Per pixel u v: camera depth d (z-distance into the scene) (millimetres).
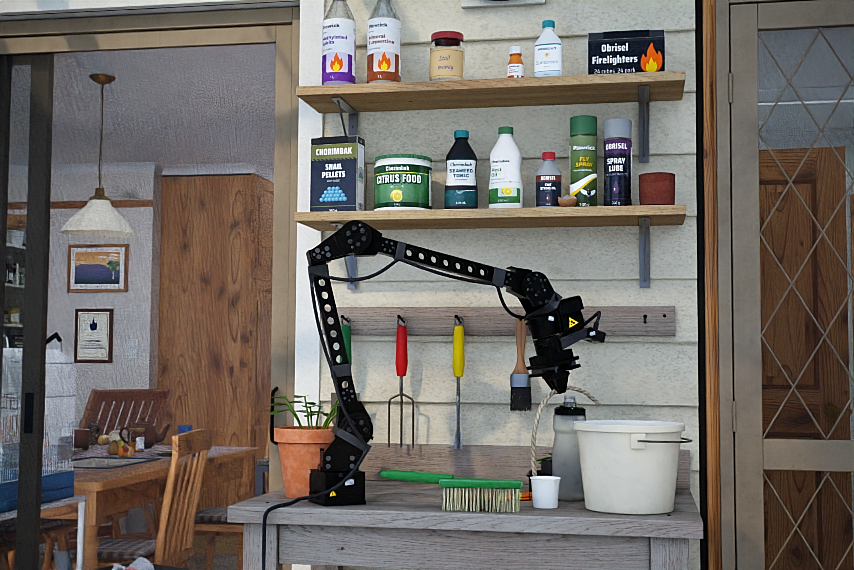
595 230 2760
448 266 2384
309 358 2855
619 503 2186
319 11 2913
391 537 2240
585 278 2745
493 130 2818
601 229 2757
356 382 2838
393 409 2823
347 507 2259
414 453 2770
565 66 2797
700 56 2751
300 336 2863
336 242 2322
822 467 2587
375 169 2720
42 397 3134
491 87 2615
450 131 2839
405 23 2878
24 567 3091
